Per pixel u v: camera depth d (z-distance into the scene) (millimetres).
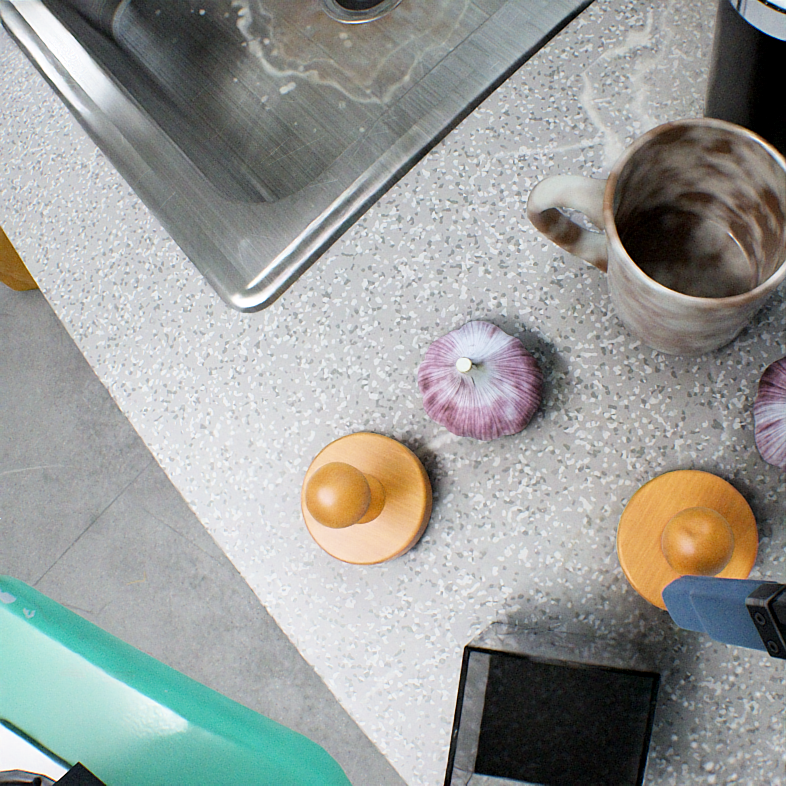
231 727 71
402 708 363
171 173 455
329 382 405
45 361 1564
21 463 1533
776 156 273
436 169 412
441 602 368
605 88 397
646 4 400
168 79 689
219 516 407
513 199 398
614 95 395
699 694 329
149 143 465
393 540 363
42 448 1525
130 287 450
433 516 378
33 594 84
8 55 525
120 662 76
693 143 298
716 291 355
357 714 368
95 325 451
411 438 388
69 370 1542
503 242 395
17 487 1525
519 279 389
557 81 404
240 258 430
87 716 75
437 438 384
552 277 385
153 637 1382
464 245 400
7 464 1543
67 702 75
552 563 359
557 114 401
